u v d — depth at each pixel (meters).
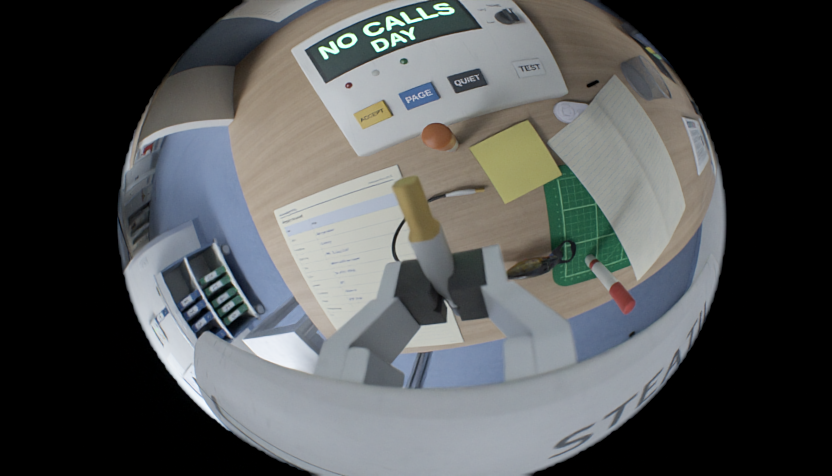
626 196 0.232
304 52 0.169
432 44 0.174
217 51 0.132
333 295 0.356
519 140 0.238
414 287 0.063
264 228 0.350
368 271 0.329
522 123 0.232
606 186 0.236
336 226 0.318
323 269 0.344
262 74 0.270
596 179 0.238
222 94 0.257
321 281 0.352
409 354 1.368
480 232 0.288
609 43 0.140
